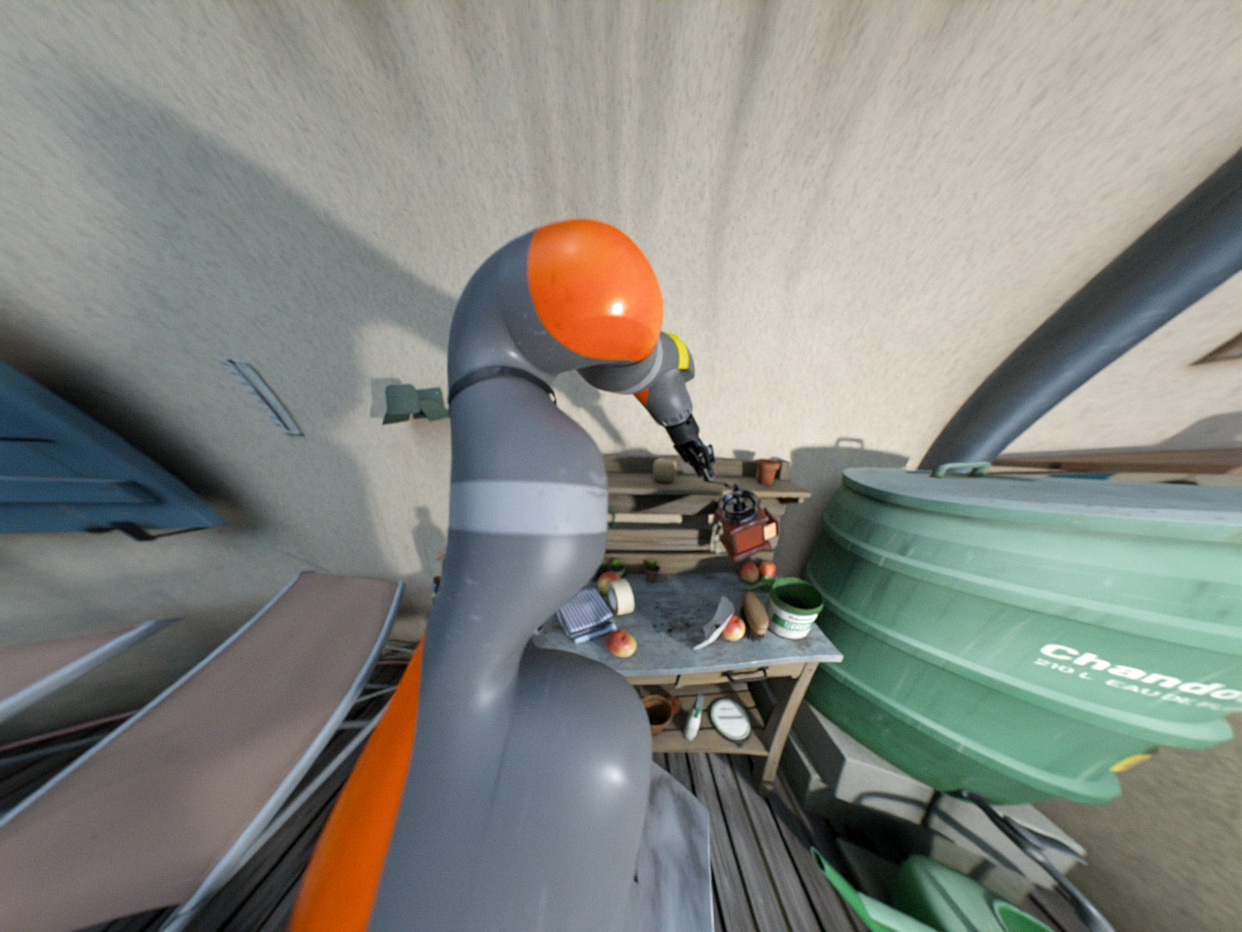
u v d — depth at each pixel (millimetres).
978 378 967
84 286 932
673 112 739
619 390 430
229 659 1041
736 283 855
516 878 151
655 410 624
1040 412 910
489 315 209
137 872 871
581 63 724
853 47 736
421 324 903
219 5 757
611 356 265
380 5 730
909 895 843
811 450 1063
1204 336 962
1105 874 1029
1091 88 792
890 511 700
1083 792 734
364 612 1059
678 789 439
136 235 884
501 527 179
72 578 1275
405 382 975
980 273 871
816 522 1177
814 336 908
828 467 1086
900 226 822
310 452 1077
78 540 1216
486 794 157
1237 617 569
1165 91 807
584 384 997
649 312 222
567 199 782
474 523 181
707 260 832
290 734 922
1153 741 659
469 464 188
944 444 1047
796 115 750
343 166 795
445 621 181
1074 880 1072
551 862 154
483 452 187
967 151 795
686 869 388
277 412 1015
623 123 742
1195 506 578
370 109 764
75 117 830
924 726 760
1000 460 1029
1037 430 1036
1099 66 785
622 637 753
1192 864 939
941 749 778
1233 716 855
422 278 855
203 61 780
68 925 858
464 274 849
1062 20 762
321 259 857
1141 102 807
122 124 823
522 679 206
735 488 678
